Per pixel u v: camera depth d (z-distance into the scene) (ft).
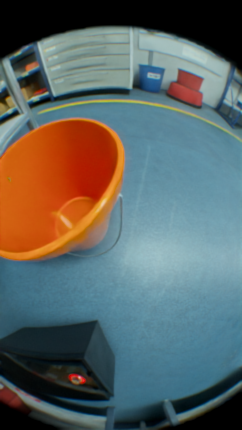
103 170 0.848
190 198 1.384
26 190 0.866
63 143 0.748
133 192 1.419
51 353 0.528
